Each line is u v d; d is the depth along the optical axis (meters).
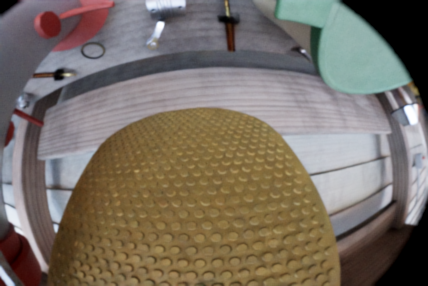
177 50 0.132
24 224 0.139
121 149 0.066
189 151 0.055
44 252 0.137
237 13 0.063
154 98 0.170
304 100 0.142
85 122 0.181
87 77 0.300
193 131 0.066
